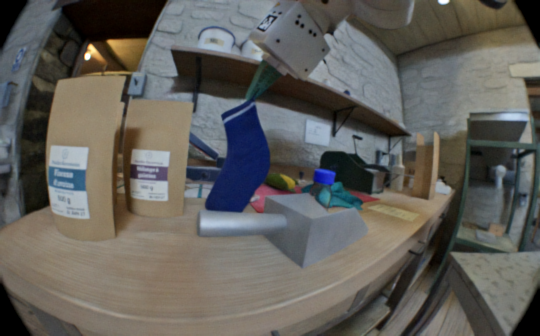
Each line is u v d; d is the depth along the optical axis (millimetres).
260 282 132
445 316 364
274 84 770
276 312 102
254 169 273
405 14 117
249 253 184
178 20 599
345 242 204
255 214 176
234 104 807
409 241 224
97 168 118
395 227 268
